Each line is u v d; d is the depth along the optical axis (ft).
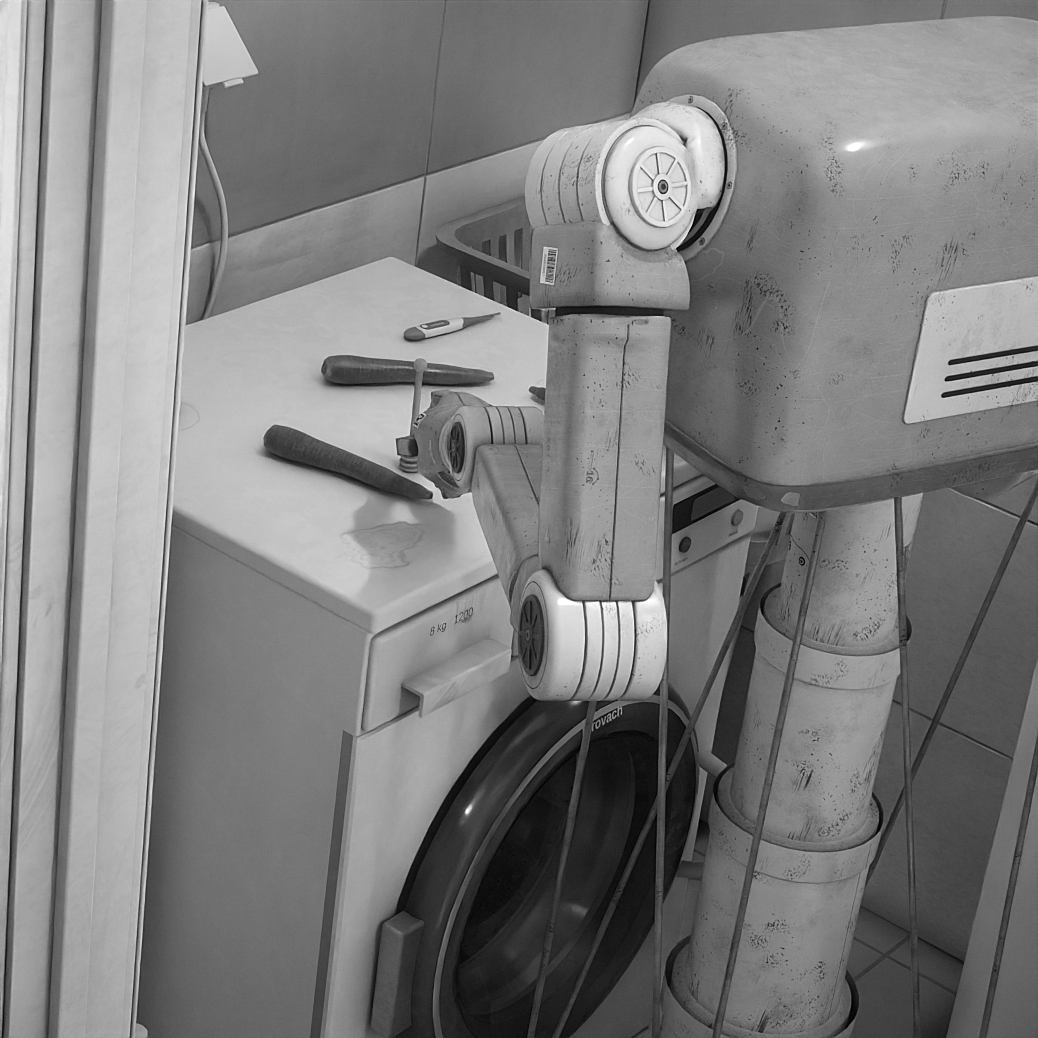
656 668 6.180
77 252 4.754
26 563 4.973
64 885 5.369
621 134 6.028
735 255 6.162
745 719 7.339
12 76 4.517
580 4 10.201
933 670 10.598
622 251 6.012
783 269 6.078
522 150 10.261
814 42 6.532
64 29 4.525
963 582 10.387
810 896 7.347
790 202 6.024
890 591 7.035
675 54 6.443
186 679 7.907
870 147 6.003
